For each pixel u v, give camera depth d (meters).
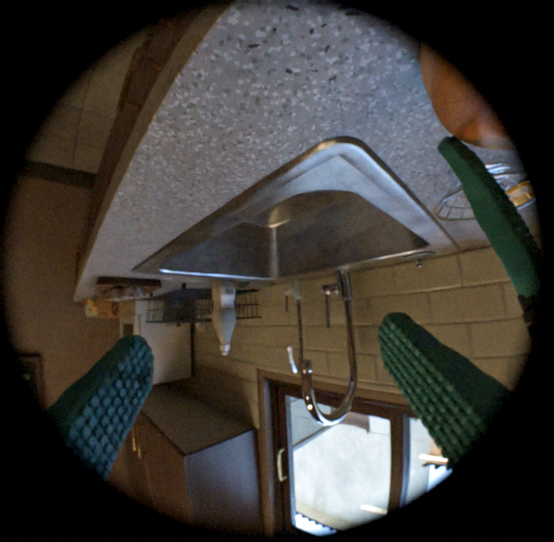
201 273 0.599
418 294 0.552
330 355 0.715
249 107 0.119
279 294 0.899
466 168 0.086
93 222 0.960
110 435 0.053
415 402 0.061
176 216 0.250
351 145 0.147
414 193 0.222
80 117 1.030
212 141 0.143
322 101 0.117
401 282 0.585
